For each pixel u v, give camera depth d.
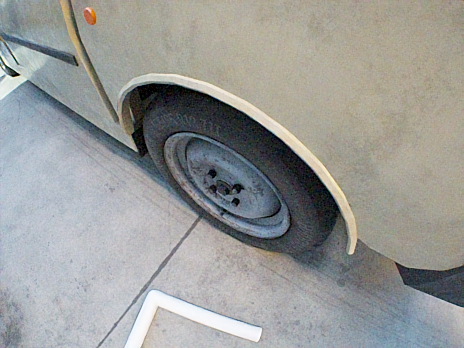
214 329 0.616
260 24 0.188
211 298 0.669
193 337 0.602
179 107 0.391
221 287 0.688
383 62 0.149
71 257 0.720
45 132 1.067
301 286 0.684
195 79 0.284
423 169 0.179
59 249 0.733
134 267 0.715
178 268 0.719
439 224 0.206
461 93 0.120
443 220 0.198
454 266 0.240
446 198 0.179
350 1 0.131
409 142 0.175
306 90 0.208
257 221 0.646
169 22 0.238
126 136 0.663
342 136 0.219
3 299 0.602
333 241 0.764
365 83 0.169
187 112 0.384
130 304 0.649
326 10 0.147
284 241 0.546
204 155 0.503
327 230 0.420
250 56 0.216
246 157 0.389
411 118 0.162
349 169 0.245
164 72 0.308
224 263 0.730
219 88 0.273
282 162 0.343
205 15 0.210
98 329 0.596
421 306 0.606
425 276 0.303
